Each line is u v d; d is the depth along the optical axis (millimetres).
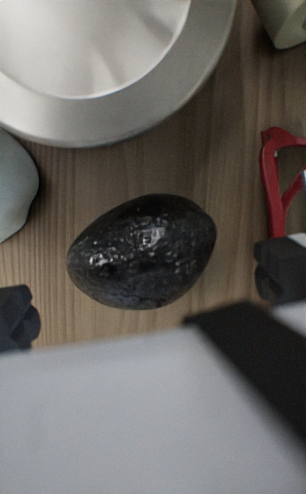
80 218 132
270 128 106
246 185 119
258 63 108
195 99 114
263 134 111
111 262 91
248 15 104
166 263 88
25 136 75
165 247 87
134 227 90
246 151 116
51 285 142
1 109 71
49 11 63
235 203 121
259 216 121
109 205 129
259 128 113
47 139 75
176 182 123
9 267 143
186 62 69
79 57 67
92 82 69
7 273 144
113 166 125
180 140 119
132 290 93
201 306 133
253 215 121
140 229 89
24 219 128
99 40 66
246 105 112
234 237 124
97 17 64
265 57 107
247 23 105
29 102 70
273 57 107
